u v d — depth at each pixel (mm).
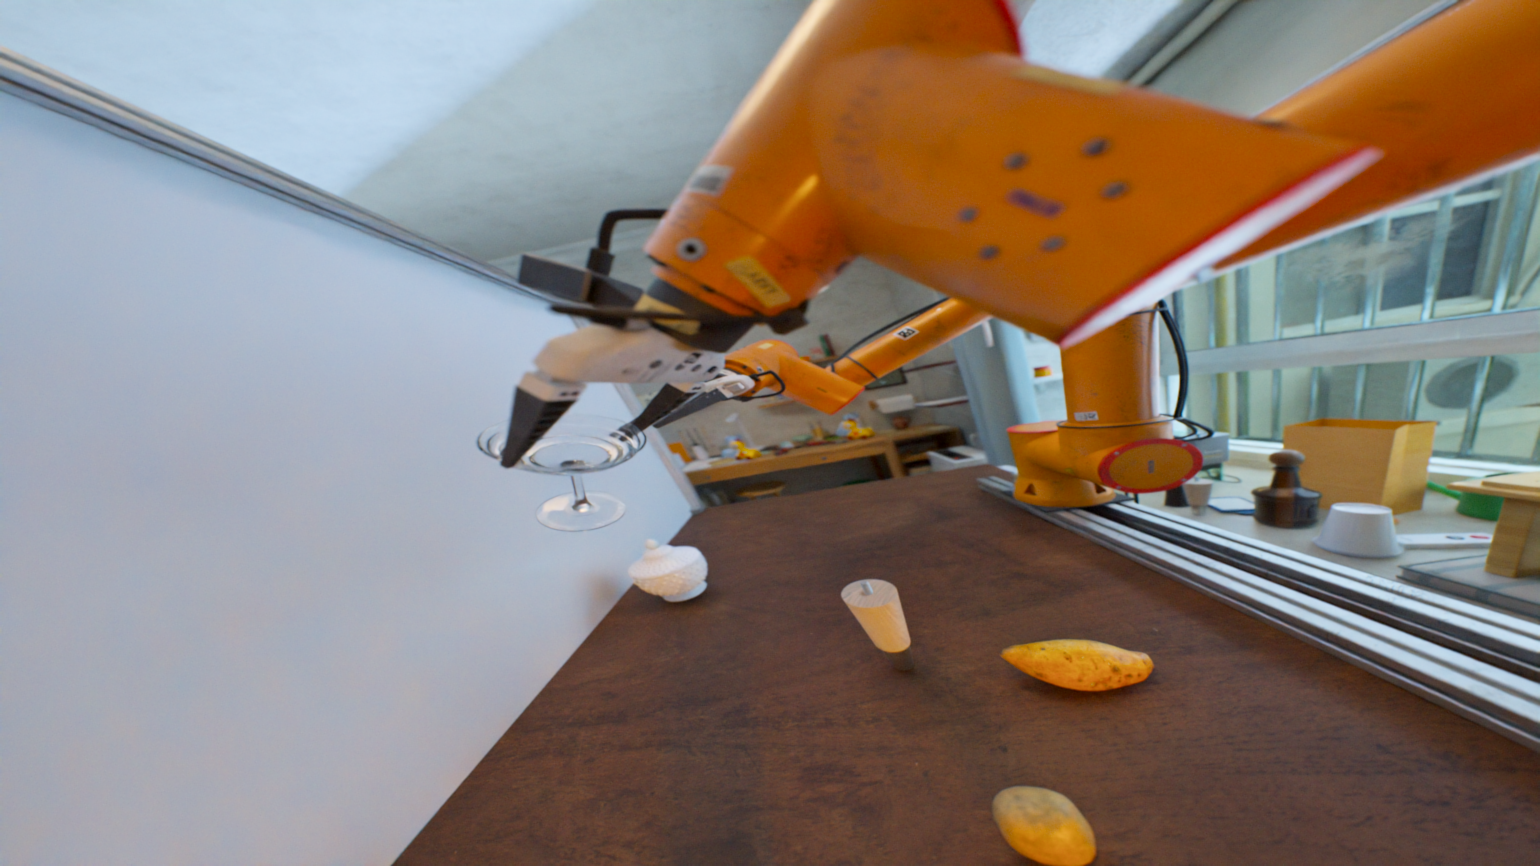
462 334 580
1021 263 111
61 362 243
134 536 241
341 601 319
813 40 112
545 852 271
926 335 563
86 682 207
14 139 264
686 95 1200
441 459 459
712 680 416
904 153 110
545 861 265
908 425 2443
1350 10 688
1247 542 449
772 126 123
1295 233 145
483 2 857
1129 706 302
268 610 279
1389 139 117
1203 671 321
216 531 273
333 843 261
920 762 287
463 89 1051
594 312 134
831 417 2421
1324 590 373
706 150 1466
